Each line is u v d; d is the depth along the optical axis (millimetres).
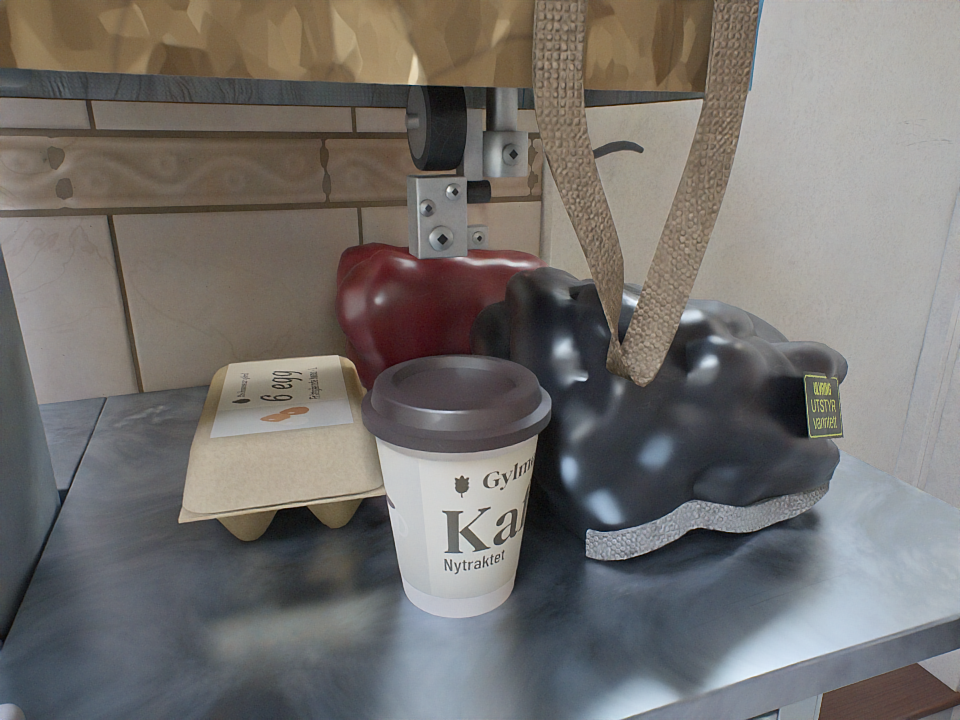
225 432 355
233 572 355
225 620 320
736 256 1014
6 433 354
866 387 1200
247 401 396
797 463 367
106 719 268
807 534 389
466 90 499
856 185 1052
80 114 537
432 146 430
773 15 913
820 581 349
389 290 510
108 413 555
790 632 313
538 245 708
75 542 382
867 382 1197
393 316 515
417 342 529
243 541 381
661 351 309
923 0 990
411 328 523
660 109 897
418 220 456
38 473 397
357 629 314
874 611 328
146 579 350
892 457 1282
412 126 446
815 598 336
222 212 593
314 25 229
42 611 328
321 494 357
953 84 1057
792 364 366
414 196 456
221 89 447
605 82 275
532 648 302
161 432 519
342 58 235
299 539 383
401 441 280
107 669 293
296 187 607
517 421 287
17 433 370
